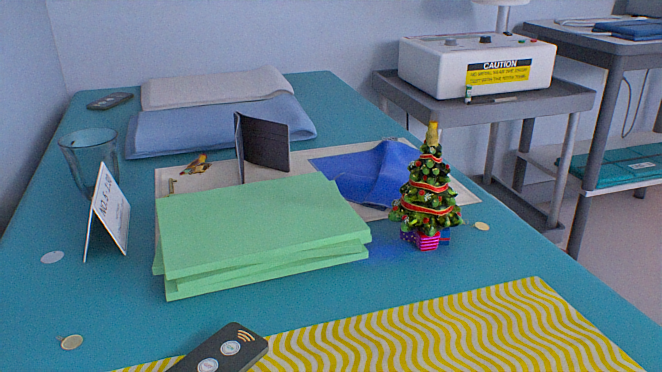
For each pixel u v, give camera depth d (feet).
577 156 5.691
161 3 4.467
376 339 1.554
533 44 4.516
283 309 1.685
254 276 1.796
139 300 1.731
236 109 3.385
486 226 2.149
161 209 2.048
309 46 5.039
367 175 2.596
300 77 4.417
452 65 4.246
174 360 1.479
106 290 1.780
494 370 1.440
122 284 1.811
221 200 2.115
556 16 5.776
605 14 5.972
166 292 1.713
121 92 3.928
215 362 1.440
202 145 2.891
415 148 2.930
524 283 1.798
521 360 1.474
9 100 2.947
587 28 5.067
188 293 1.732
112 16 4.391
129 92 4.025
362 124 3.318
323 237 1.855
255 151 2.699
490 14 5.507
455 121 4.059
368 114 3.501
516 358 1.481
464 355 1.491
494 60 4.352
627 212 6.693
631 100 6.677
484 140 6.206
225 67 4.872
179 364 1.431
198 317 1.652
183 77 4.144
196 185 2.513
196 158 2.828
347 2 4.971
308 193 2.168
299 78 4.386
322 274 1.857
